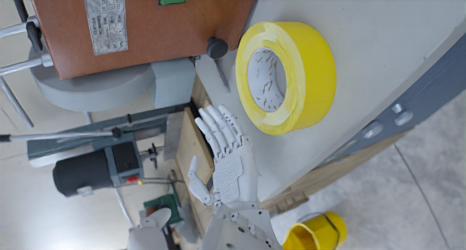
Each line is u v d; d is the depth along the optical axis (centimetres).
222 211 20.6
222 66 47.0
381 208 100.3
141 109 105.7
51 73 35.7
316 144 28.9
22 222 171.2
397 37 15.6
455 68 27.5
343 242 129.0
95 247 357.0
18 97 73.7
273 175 40.0
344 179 120.9
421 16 13.1
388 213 96.7
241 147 35.4
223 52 34.5
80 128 85.6
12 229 177.2
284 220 187.1
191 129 77.1
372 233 107.5
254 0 31.8
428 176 75.0
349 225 122.6
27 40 58.1
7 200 132.2
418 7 13.0
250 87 31.9
